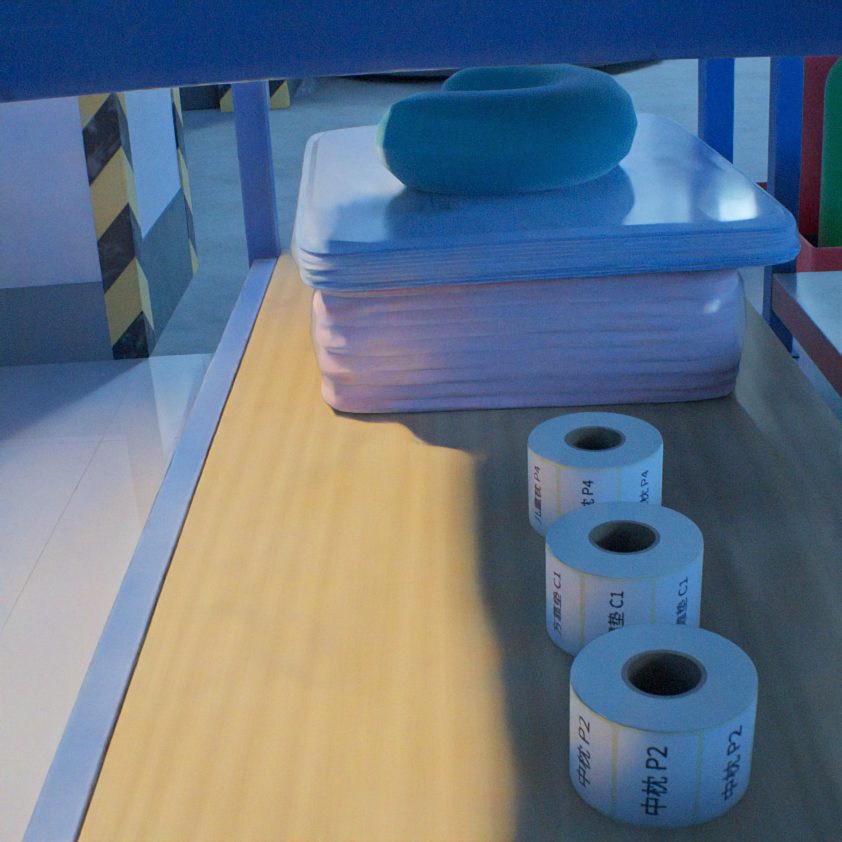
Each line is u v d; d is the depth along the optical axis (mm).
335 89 4119
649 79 3986
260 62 301
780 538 914
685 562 767
